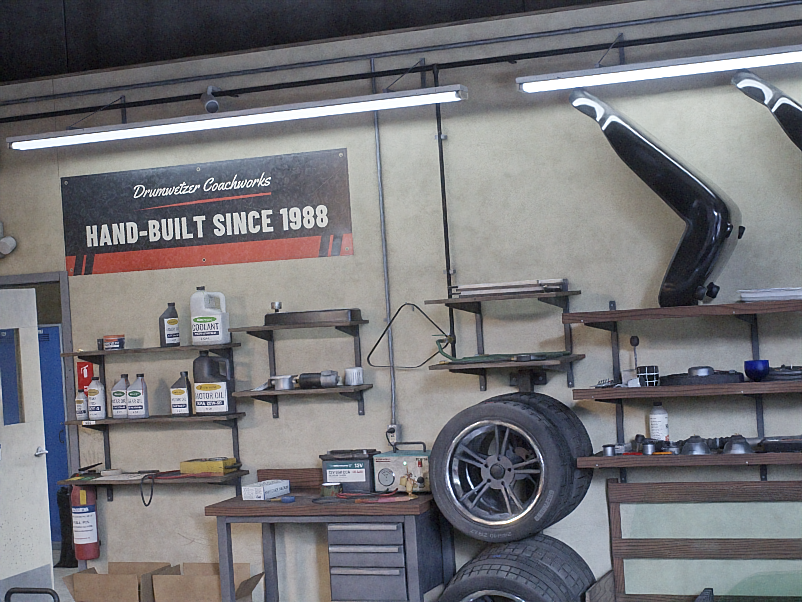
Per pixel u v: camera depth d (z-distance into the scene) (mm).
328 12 11205
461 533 7215
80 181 7948
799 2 6561
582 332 6974
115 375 7899
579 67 6949
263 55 7540
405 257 7286
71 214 7973
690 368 6519
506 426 6466
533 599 6298
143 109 7799
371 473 7156
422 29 7227
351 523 6794
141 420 7549
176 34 11679
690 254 6254
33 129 8049
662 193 6298
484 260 7140
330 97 7411
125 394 7685
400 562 6710
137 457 7862
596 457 6441
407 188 7274
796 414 6629
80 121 7941
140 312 7835
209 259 7677
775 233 6643
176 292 7754
